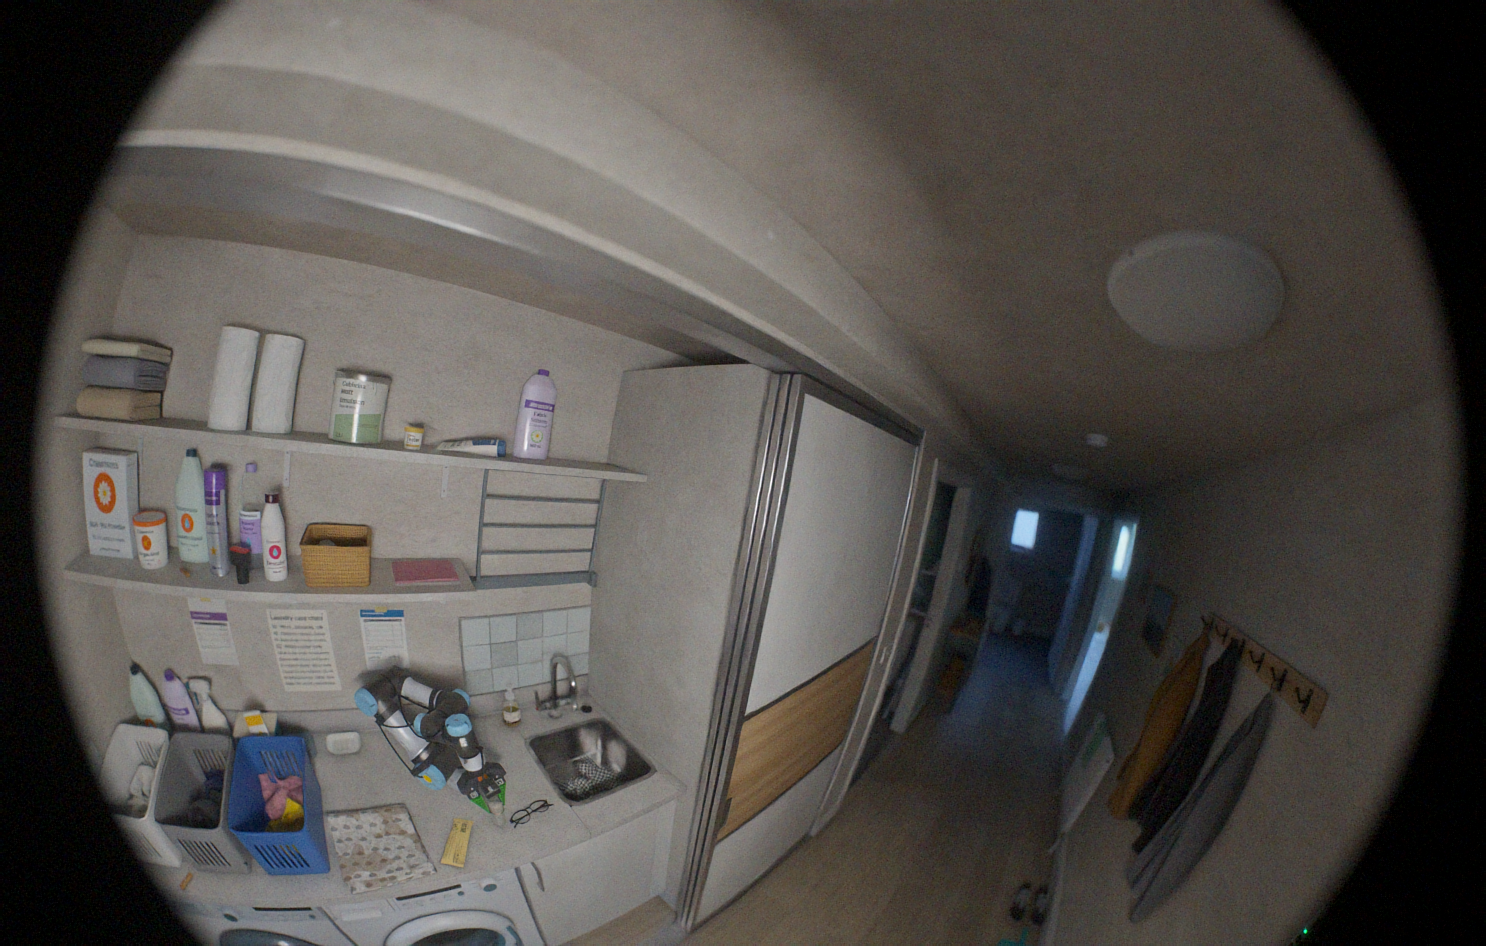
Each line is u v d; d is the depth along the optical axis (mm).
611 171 304
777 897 1220
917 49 185
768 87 269
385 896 304
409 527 898
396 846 443
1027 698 3253
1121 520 2763
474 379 991
